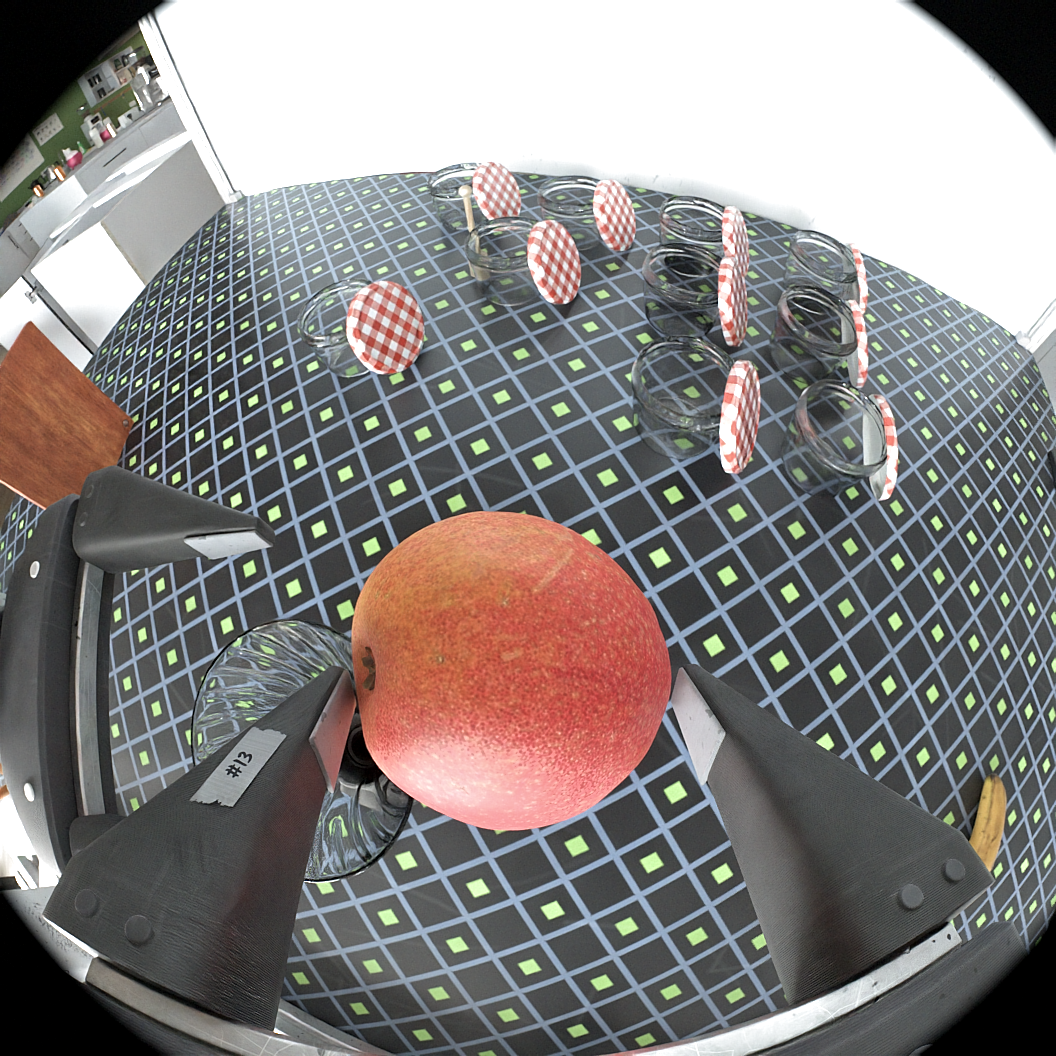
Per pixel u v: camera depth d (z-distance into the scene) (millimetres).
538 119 459
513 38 347
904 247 426
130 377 457
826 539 322
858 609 300
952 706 260
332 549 341
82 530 103
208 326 471
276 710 78
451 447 369
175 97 384
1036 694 247
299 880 57
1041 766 218
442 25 333
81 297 848
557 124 460
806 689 282
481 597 79
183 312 495
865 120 299
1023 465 336
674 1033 186
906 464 343
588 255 457
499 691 73
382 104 462
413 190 549
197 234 603
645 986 208
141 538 107
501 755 71
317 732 76
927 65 189
